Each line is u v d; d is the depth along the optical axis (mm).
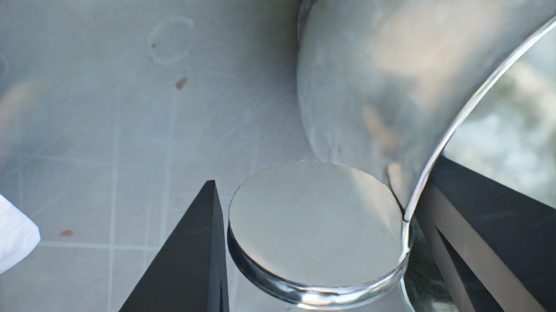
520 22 142
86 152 196
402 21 157
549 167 213
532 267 120
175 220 223
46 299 216
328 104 171
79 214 205
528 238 126
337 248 142
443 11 153
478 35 146
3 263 177
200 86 202
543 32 137
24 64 175
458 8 151
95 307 226
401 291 161
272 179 154
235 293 252
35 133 186
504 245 125
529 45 137
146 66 191
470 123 225
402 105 153
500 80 224
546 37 215
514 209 133
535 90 219
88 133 193
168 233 224
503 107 223
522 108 220
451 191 141
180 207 221
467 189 141
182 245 141
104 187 204
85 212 206
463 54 146
